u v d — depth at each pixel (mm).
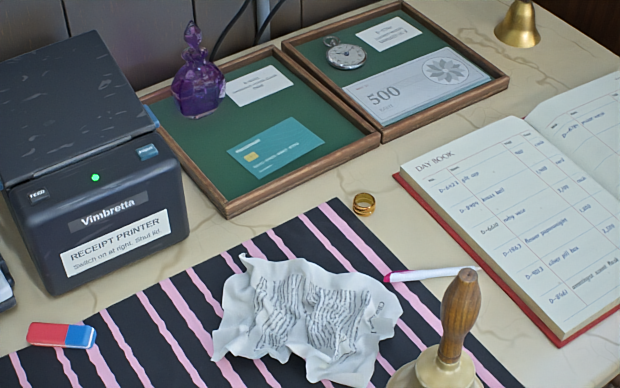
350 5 1017
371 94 839
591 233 684
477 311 482
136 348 618
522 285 646
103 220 619
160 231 665
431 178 737
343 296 651
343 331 630
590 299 633
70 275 637
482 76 865
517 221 696
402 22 945
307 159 768
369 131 784
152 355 614
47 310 645
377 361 611
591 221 694
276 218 721
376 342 606
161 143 639
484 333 630
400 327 634
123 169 616
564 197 716
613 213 701
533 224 693
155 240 669
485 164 748
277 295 656
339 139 789
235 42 942
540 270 656
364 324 627
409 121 794
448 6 987
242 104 828
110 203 611
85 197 597
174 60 905
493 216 701
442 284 667
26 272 674
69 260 625
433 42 915
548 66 896
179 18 870
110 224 626
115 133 645
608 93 833
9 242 699
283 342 610
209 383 596
